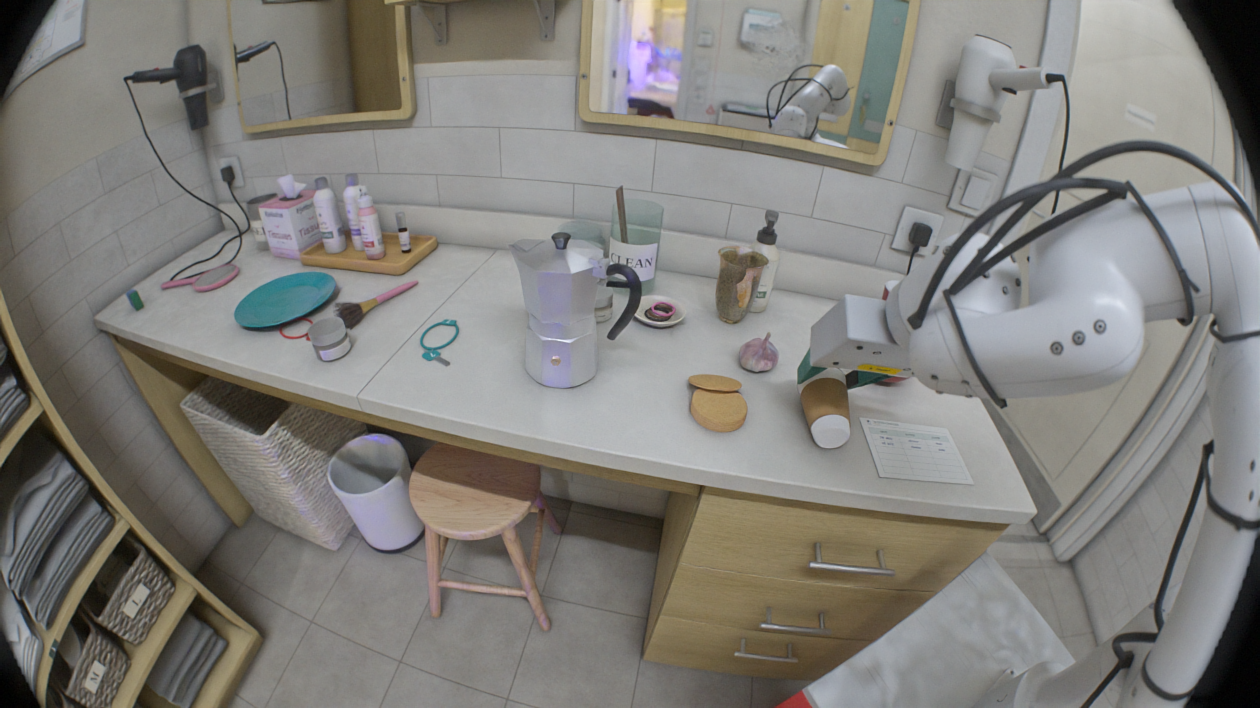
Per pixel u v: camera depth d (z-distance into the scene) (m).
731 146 0.729
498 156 0.820
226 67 0.757
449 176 0.862
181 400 0.952
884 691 0.350
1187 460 0.706
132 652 0.529
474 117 0.780
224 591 1.013
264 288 0.736
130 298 0.666
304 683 0.872
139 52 0.579
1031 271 0.228
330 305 0.722
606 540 1.328
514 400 0.563
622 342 0.677
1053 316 0.193
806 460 0.507
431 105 0.776
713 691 0.977
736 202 0.787
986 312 0.251
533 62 0.702
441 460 0.975
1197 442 0.669
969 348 0.240
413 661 0.982
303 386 0.565
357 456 1.212
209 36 0.705
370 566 1.179
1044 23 0.437
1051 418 1.323
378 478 1.309
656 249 0.749
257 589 1.048
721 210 0.802
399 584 1.149
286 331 0.654
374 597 1.106
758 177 0.751
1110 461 1.041
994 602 0.413
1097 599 0.972
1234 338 0.091
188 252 0.920
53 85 0.353
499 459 0.992
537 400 0.566
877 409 0.586
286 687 0.850
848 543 0.557
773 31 0.582
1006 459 0.510
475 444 0.599
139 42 0.564
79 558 0.424
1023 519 0.446
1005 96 0.472
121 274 0.740
